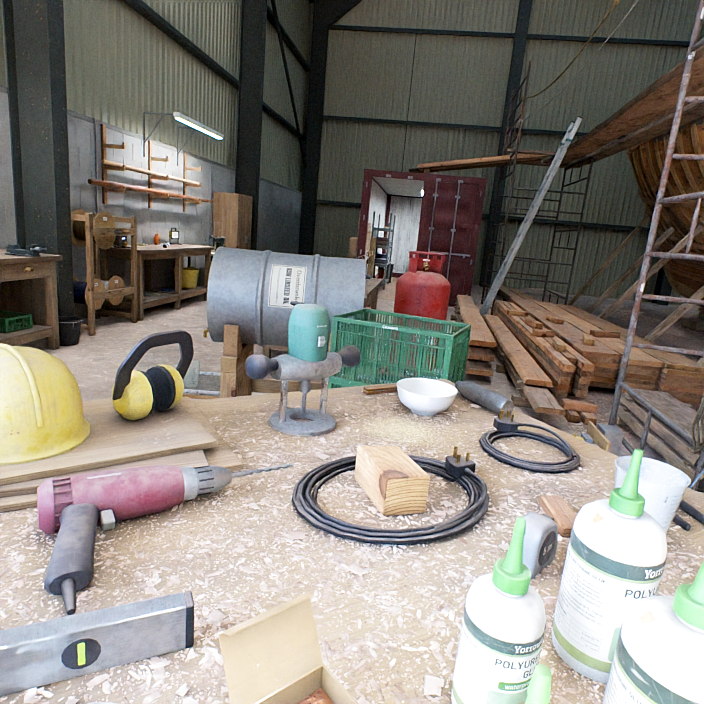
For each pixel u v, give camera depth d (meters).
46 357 0.868
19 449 0.795
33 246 4.422
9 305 4.932
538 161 10.289
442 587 0.653
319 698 0.459
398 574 0.668
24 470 0.773
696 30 3.116
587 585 0.521
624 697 0.386
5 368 0.805
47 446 0.823
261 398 1.289
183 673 0.495
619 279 9.548
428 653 0.547
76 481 0.693
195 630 0.549
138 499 0.717
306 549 0.703
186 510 0.769
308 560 0.681
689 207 7.837
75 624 0.478
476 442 1.133
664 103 5.326
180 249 7.298
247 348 3.267
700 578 0.370
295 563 0.672
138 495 0.717
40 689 0.466
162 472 0.751
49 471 0.781
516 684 0.440
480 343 5.078
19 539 0.670
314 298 2.881
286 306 2.887
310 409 1.203
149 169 7.382
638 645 0.378
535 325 6.237
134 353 0.922
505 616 0.433
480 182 10.070
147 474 0.739
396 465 0.832
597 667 0.525
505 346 5.694
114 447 0.874
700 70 4.360
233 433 1.060
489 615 0.438
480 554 0.729
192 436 0.945
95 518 0.670
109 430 0.938
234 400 1.257
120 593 0.592
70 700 0.456
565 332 5.989
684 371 4.715
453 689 0.482
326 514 0.766
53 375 0.842
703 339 9.337
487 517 0.826
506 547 0.748
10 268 4.266
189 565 0.649
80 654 0.477
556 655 0.560
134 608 0.504
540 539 0.667
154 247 7.000
